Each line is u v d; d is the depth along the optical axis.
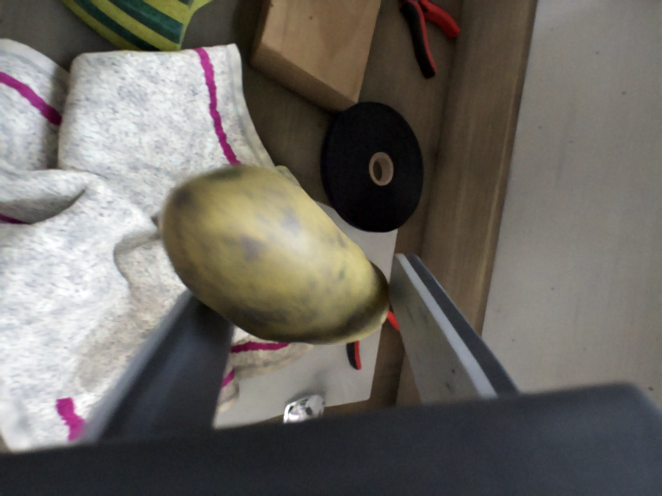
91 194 0.145
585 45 0.263
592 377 0.227
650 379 0.202
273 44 0.201
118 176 0.158
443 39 0.352
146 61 0.155
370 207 0.293
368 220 0.293
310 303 0.059
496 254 0.306
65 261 0.142
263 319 0.060
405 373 0.357
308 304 0.059
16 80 0.142
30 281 0.133
